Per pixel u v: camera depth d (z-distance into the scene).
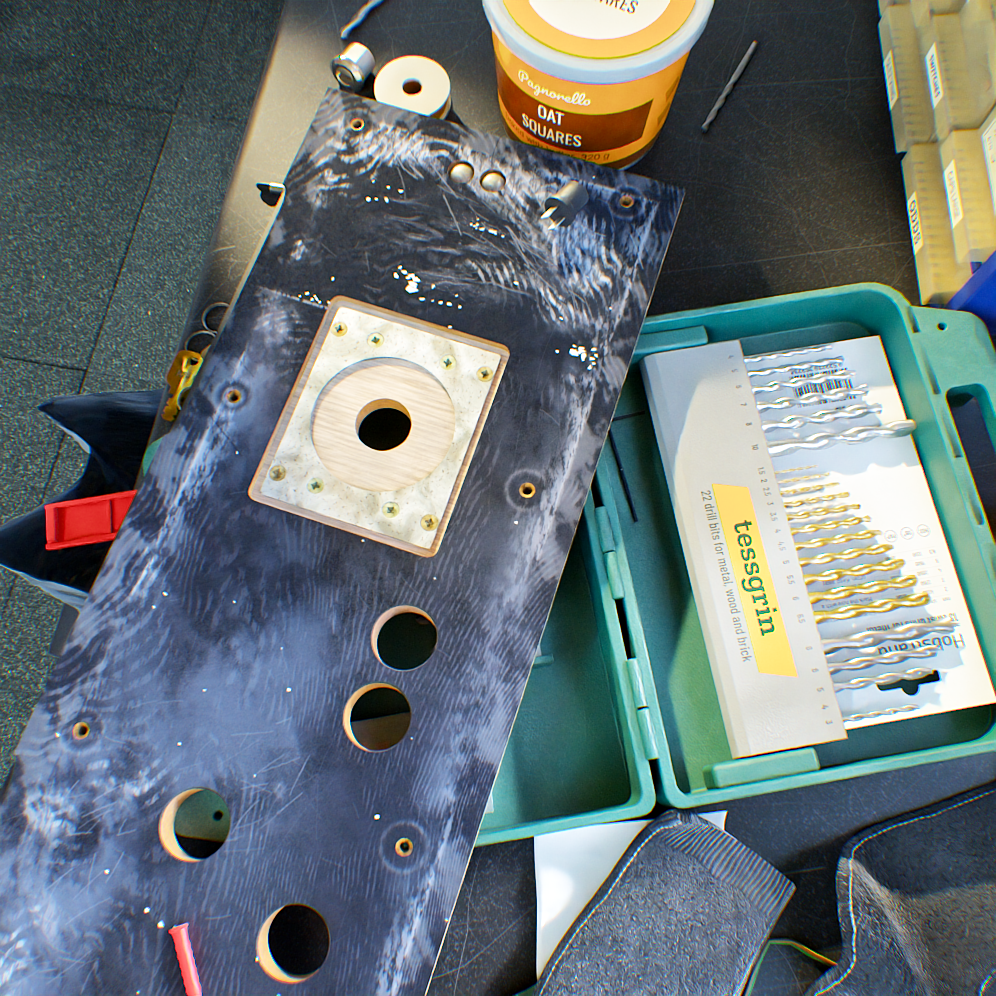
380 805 0.404
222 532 0.440
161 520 0.442
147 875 0.396
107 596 0.431
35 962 0.386
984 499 0.503
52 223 1.598
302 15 0.597
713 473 0.479
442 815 0.403
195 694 0.418
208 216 1.603
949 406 0.513
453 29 0.595
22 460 1.472
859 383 0.509
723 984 0.416
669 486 0.484
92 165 1.632
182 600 0.430
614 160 0.546
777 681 0.448
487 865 0.448
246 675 0.420
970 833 0.446
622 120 0.510
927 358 0.486
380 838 0.400
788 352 0.507
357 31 0.594
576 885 0.440
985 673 0.463
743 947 0.421
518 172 0.498
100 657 0.423
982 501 0.503
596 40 0.470
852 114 0.576
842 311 0.518
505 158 0.501
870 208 0.557
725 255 0.547
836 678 0.462
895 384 0.512
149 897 0.393
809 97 0.580
